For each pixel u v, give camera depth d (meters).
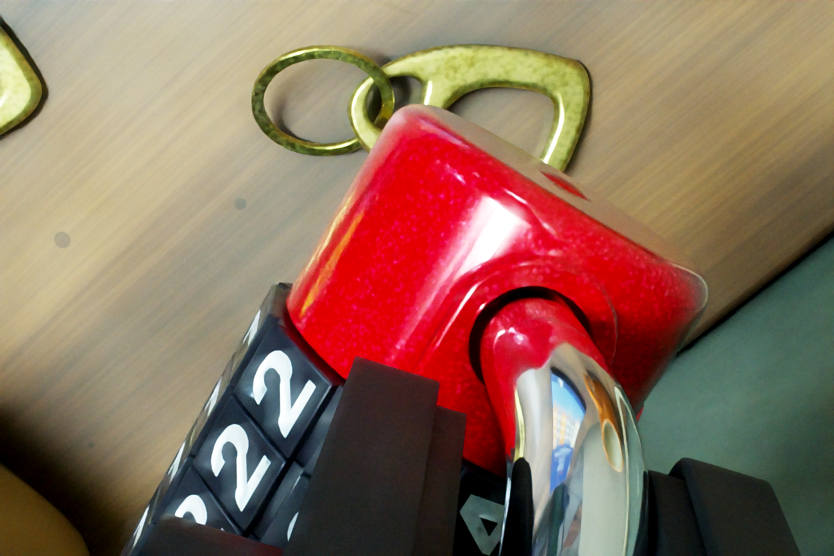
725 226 0.292
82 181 0.291
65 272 0.299
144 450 0.315
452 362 0.089
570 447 0.065
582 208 0.091
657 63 0.280
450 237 0.089
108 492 0.319
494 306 0.088
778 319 0.287
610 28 0.277
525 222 0.088
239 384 0.098
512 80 0.276
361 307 0.093
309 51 0.263
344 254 0.095
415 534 0.055
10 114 0.281
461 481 0.090
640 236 0.097
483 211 0.088
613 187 0.290
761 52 0.278
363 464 0.057
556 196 0.089
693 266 0.099
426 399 0.067
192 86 0.283
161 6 0.277
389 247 0.092
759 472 0.244
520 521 0.063
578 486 0.063
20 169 0.290
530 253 0.088
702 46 0.278
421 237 0.091
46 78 0.283
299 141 0.284
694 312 0.095
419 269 0.090
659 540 0.063
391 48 0.280
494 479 0.091
